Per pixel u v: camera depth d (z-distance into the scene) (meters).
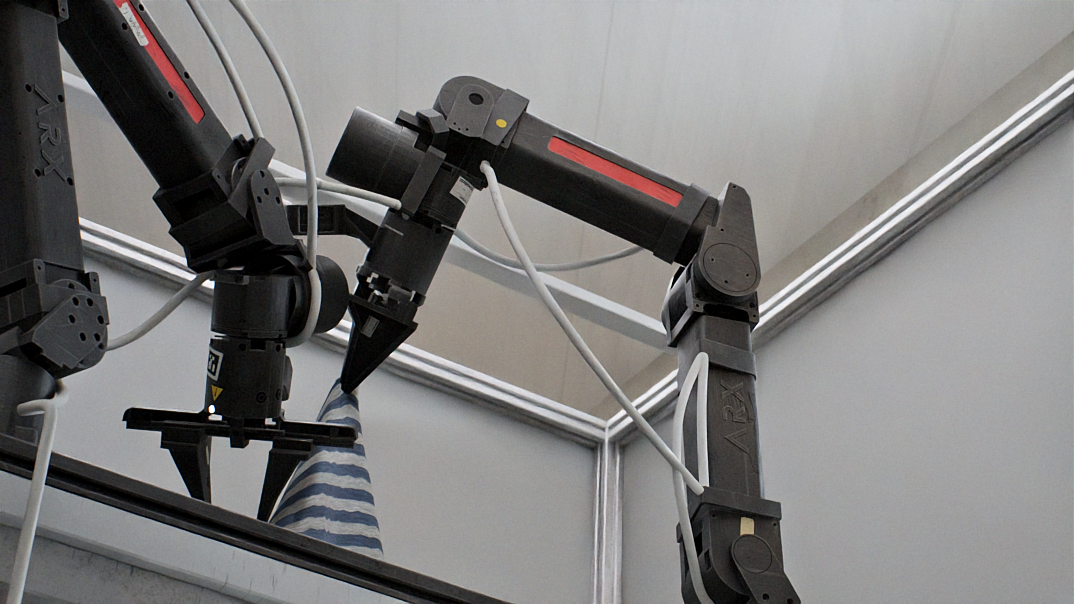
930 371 2.322
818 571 2.355
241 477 2.449
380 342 1.697
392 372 2.668
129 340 1.502
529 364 4.239
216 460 2.439
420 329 4.137
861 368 2.433
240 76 3.534
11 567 1.187
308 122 3.631
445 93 1.736
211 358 1.541
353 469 1.662
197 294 2.529
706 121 3.639
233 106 3.595
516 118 1.746
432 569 2.554
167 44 1.517
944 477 2.233
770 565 1.579
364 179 1.685
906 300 2.409
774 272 3.967
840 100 3.597
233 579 1.264
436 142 1.707
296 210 1.668
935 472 2.248
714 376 1.681
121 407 2.394
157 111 1.501
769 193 3.801
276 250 1.568
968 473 2.202
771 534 1.608
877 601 2.248
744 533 1.598
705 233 1.743
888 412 2.358
